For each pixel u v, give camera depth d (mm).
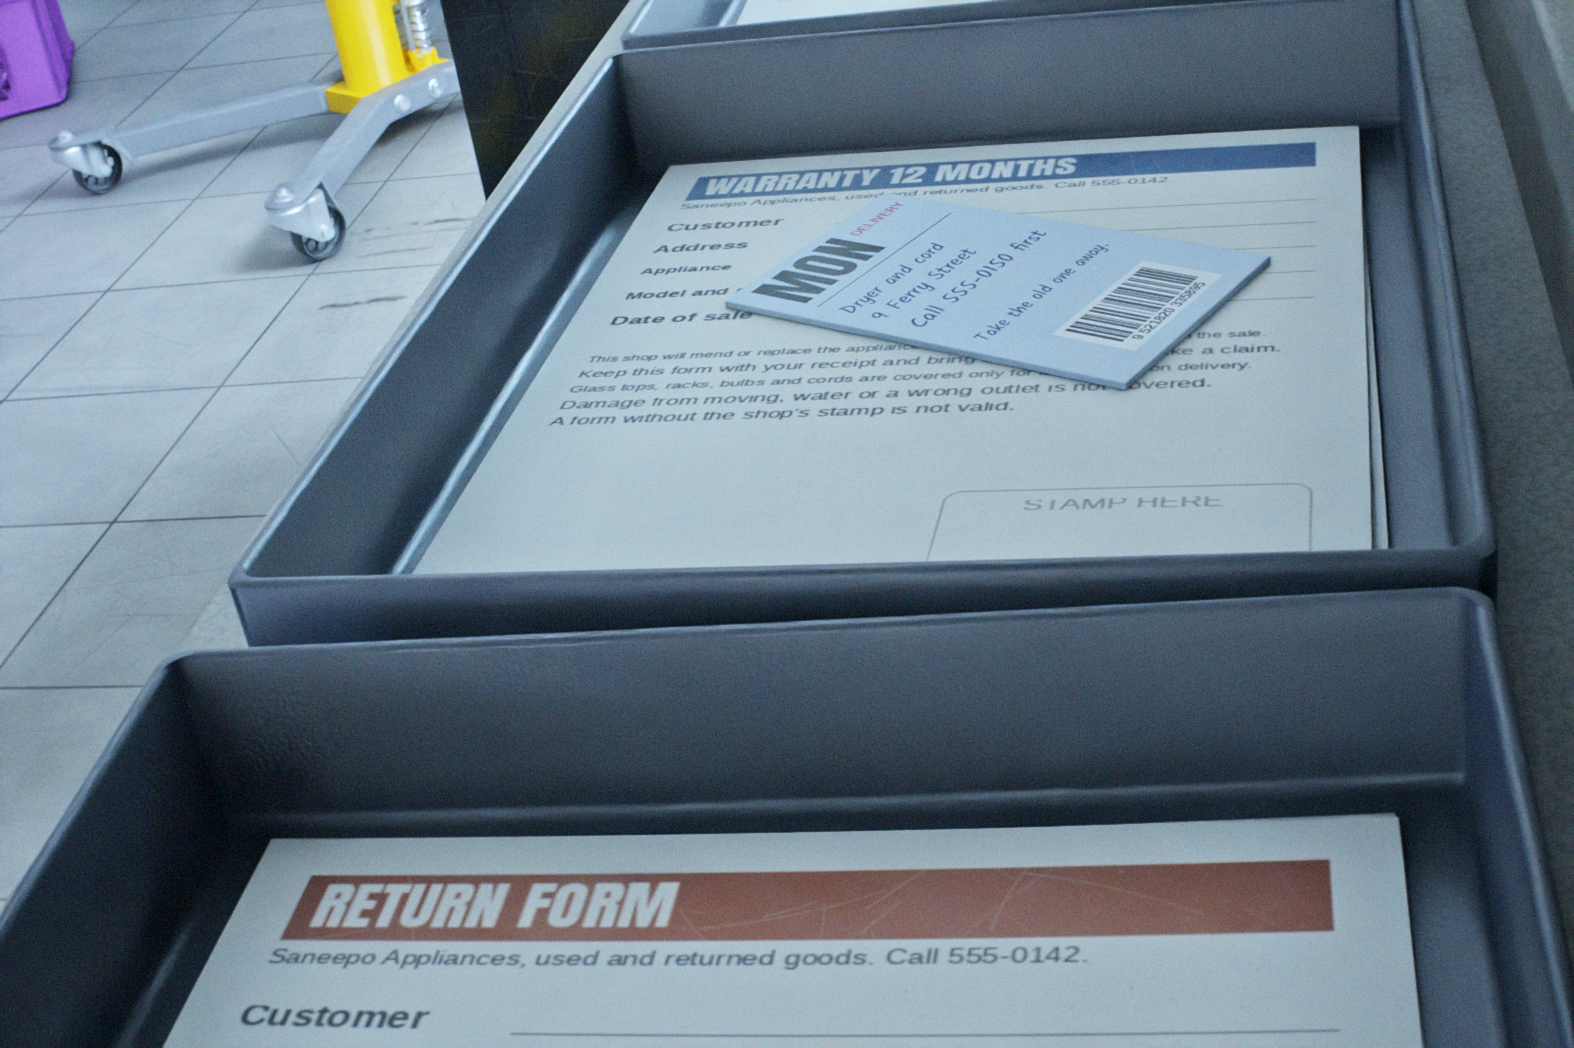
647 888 399
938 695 403
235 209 3353
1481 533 393
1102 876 384
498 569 502
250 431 2676
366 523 507
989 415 530
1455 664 385
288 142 3584
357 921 403
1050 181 646
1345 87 660
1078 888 382
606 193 685
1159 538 472
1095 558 405
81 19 4489
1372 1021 344
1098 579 405
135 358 2923
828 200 658
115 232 3353
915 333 568
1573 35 527
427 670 416
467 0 1514
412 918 401
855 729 410
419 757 427
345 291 3005
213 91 3895
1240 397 519
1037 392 536
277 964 395
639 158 716
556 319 629
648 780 423
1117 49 667
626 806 426
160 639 2283
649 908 394
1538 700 421
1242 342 543
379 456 515
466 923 398
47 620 2353
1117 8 681
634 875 403
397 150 3464
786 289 603
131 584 2394
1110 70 671
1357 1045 340
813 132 700
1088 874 385
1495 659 360
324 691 422
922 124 692
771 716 411
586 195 666
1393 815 389
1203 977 358
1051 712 402
